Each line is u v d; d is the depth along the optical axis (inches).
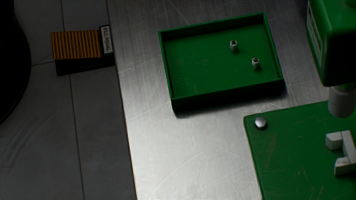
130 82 41.56
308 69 41.10
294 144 38.13
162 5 43.88
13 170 80.77
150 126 40.16
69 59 84.51
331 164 37.45
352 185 36.84
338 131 38.29
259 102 40.36
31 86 85.65
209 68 41.41
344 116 33.88
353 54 29.27
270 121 38.85
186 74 41.34
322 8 28.77
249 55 41.62
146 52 42.41
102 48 85.18
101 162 80.45
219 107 40.40
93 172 79.96
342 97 32.82
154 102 40.84
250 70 41.16
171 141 39.65
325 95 40.26
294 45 41.90
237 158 38.90
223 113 40.21
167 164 39.03
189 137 39.68
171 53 42.06
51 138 82.28
